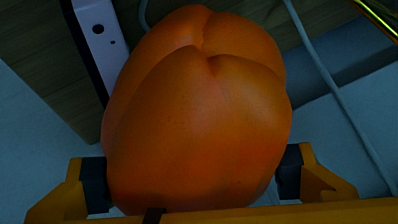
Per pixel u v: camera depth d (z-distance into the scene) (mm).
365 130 483
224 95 213
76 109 533
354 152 476
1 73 686
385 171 442
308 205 213
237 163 225
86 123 550
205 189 228
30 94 655
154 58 220
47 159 601
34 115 637
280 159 237
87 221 208
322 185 237
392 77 502
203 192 229
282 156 236
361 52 561
